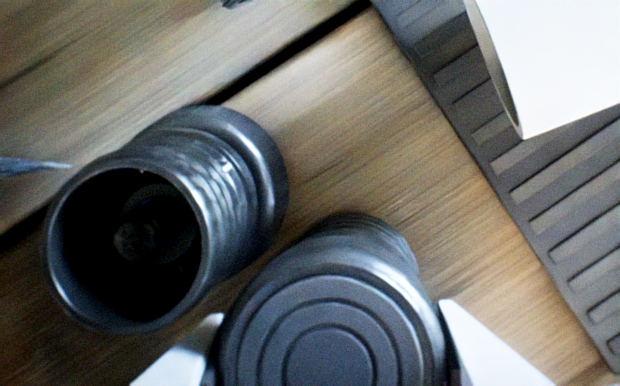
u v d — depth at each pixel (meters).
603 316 0.206
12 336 0.212
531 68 0.170
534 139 0.208
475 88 0.210
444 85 0.210
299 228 0.212
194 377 0.142
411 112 0.214
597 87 0.175
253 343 0.149
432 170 0.213
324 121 0.214
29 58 0.217
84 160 0.215
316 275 0.151
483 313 0.210
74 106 0.216
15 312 0.213
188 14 0.217
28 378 0.212
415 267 0.199
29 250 0.214
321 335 0.149
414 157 0.213
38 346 0.212
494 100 0.210
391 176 0.213
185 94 0.216
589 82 0.173
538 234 0.208
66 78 0.217
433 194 0.212
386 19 0.212
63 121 0.216
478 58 0.210
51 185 0.215
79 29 0.217
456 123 0.210
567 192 0.208
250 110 0.214
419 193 0.212
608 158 0.208
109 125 0.216
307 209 0.213
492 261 0.211
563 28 0.170
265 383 0.148
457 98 0.210
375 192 0.213
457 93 0.210
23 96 0.217
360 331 0.149
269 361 0.149
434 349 0.149
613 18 0.170
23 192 0.215
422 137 0.213
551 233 0.208
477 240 0.211
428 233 0.212
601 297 0.206
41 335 0.212
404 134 0.213
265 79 0.216
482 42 0.208
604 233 0.207
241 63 0.216
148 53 0.217
